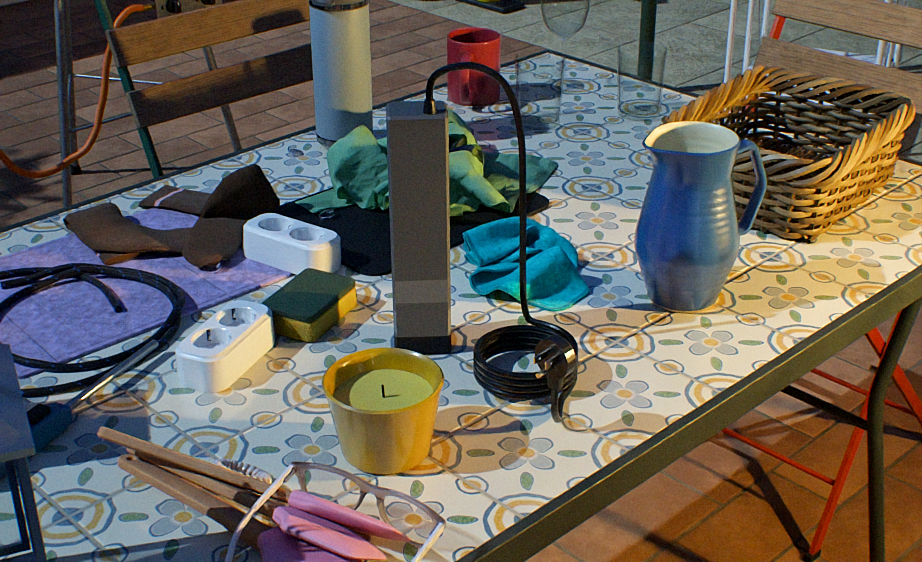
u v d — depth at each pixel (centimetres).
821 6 220.5
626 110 192.7
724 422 125.2
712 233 132.9
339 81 173.9
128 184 355.2
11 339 134.6
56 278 144.7
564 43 461.0
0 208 342.3
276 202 160.1
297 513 103.0
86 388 123.6
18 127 394.0
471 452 116.8
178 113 210.0
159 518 108.9
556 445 117.6
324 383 112.9
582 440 118.3
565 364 113.4
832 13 219.1
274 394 125.6
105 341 134.1
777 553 217.1
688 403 123.4
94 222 154.3
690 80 425.7
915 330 281.2
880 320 142.6
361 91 175.8
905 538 220.0
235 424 121.1
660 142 136.0
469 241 147.2
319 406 123.6
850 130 172.1
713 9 496.0
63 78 302.0
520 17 489.5
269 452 117.1
